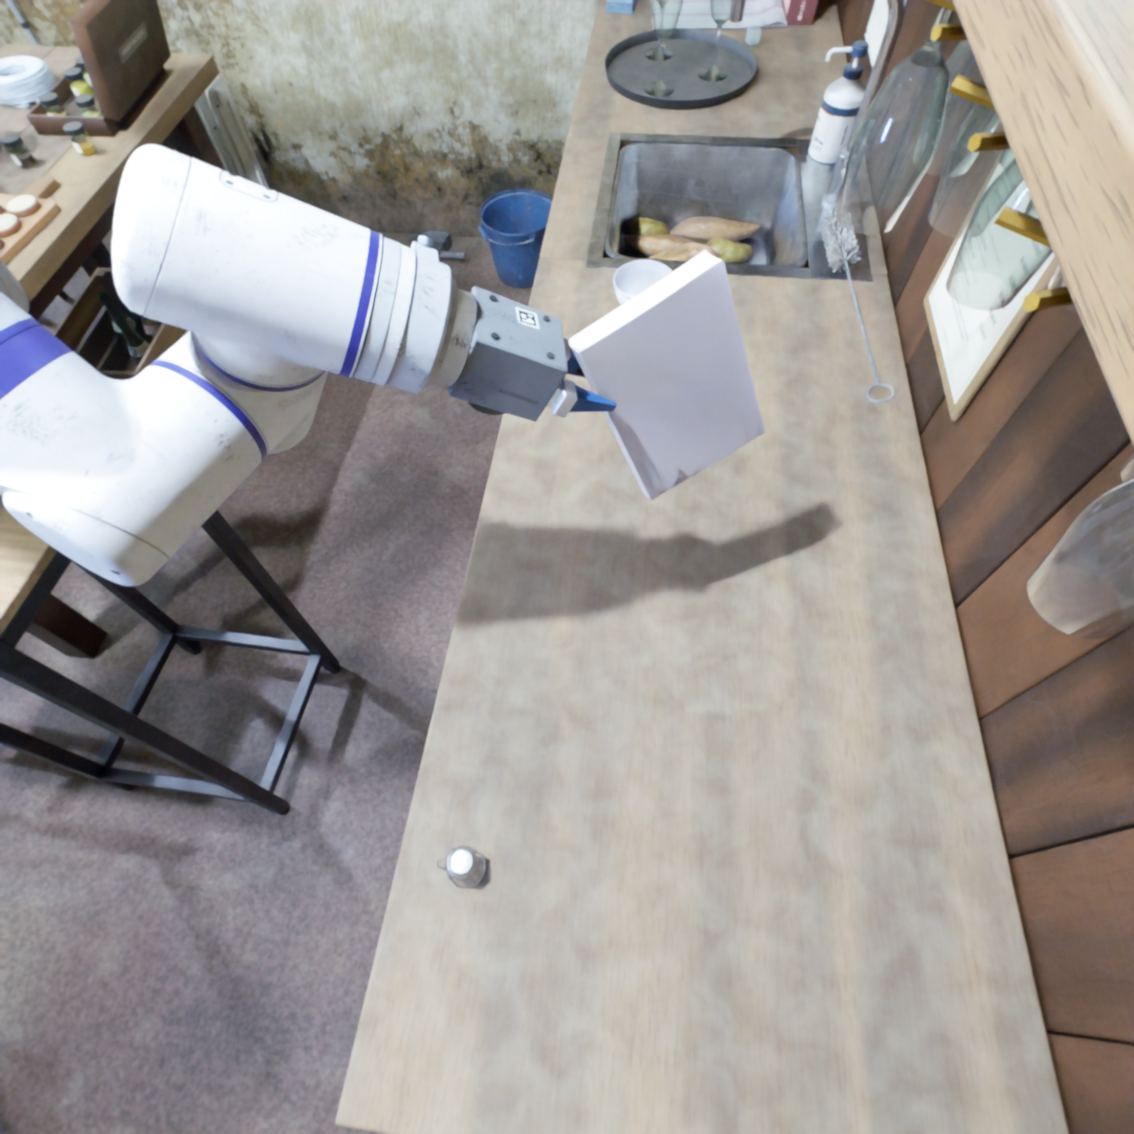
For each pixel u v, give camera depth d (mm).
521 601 810
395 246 448
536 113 2342
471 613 803
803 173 1284
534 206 2527
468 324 471
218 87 2234
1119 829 530
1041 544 652
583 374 561
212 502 495
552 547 850
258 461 526
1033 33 197
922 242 1004
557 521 871
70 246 1536
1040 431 669
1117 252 152
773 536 852
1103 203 158
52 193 1588
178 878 1506
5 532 858
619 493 893
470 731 726
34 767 1644
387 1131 554
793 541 847
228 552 1242
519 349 484
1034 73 194
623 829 671
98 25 1559
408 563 1932
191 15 2231
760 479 901
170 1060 1335
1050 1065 568
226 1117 1287
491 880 649
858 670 754
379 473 2110
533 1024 588
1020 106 199
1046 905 600
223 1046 1344
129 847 1543
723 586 815
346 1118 558
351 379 2336
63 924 1465
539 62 2211
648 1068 571
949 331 868
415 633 1812
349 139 2495
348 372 465
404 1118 557
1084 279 162
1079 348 624
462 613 803
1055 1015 579
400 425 2217
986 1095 559
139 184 373
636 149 1365
